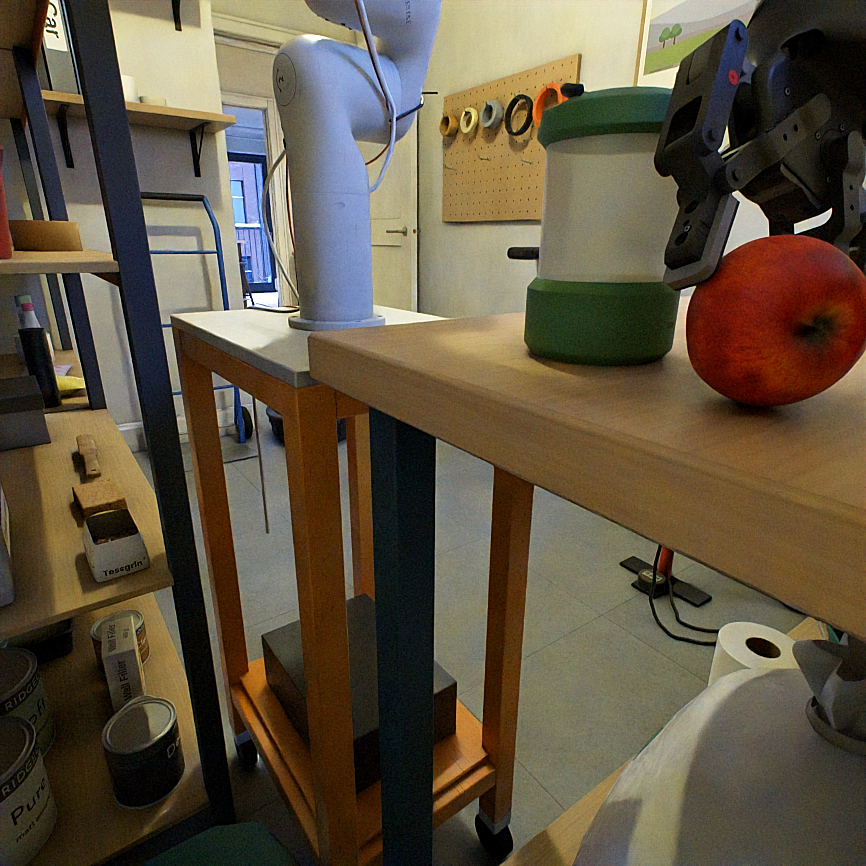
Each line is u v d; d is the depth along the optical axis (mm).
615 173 290
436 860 930
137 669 1053
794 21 251
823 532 158
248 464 2520
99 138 599
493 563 761
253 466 2498
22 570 798
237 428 2917
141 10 2248
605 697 1256
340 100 614
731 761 486
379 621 493
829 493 162
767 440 204
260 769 1084
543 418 239
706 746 509
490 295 3029
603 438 215
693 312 237
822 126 260
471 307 3178
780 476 173
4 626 685
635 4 2095
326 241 658
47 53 1910
